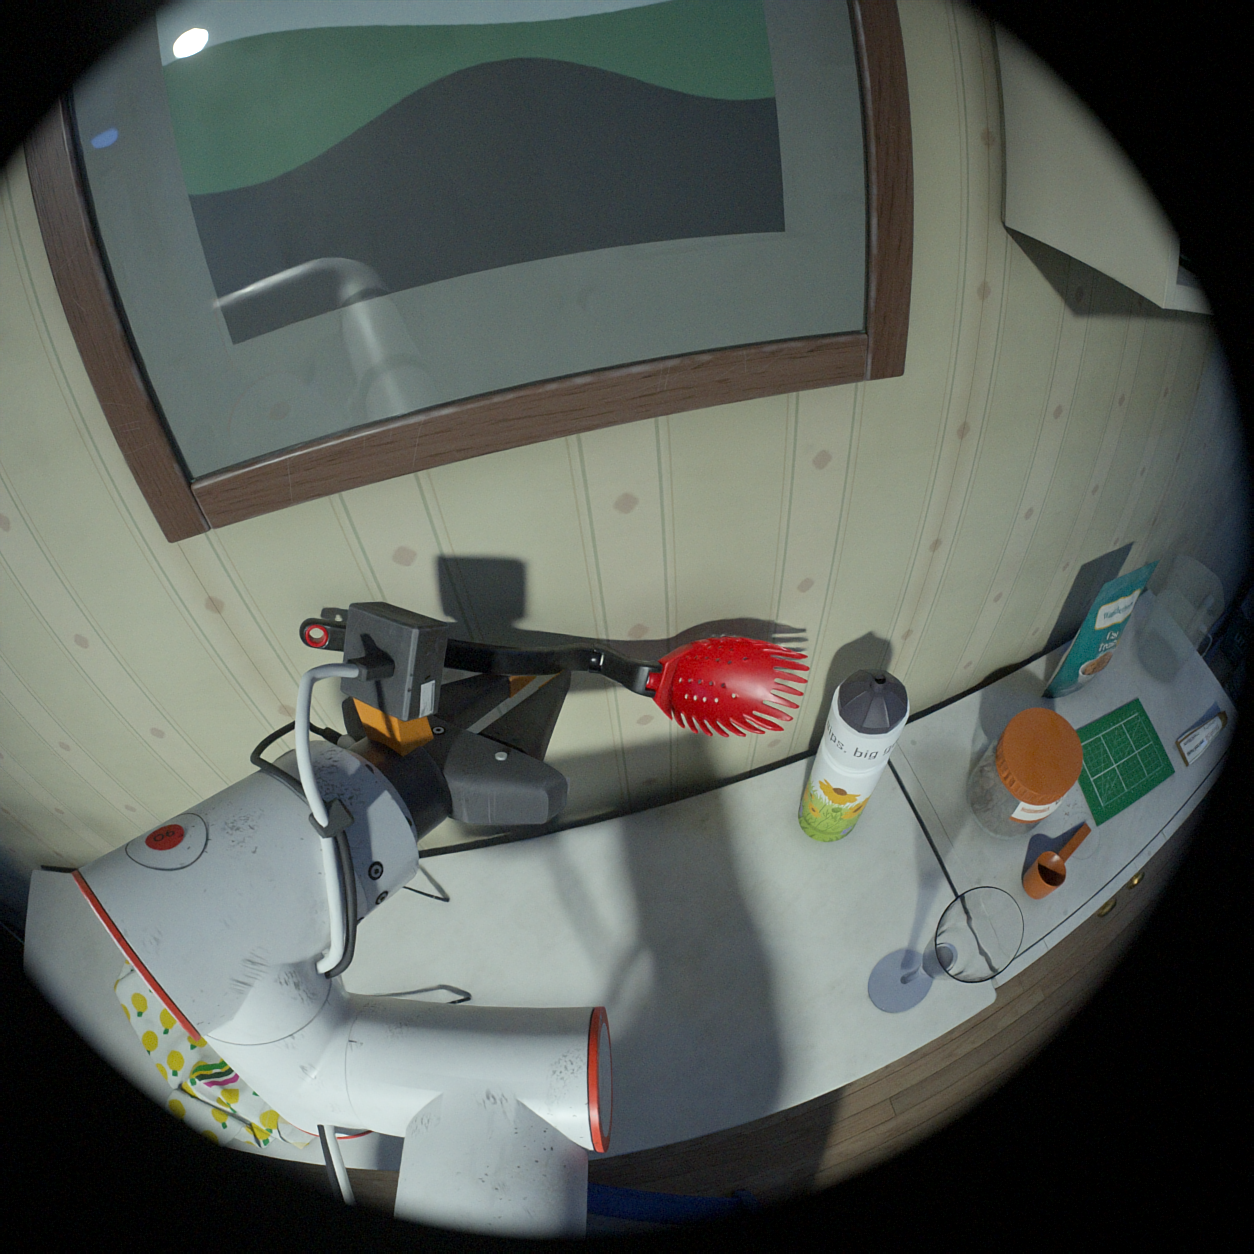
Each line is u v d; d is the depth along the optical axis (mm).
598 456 343
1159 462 484
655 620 434
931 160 253
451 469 329
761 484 378
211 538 319
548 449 334
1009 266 303
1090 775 489
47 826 482
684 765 575
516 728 323
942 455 395
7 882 590
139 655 359
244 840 186
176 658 368
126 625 341
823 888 484
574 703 475
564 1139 152
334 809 208
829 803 472
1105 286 319
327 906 194
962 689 645
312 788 198
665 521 381
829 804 473
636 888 520
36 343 216
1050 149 204
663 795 607
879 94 207
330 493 294
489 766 283
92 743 405
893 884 467
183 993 132
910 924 431
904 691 407
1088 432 418
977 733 585
